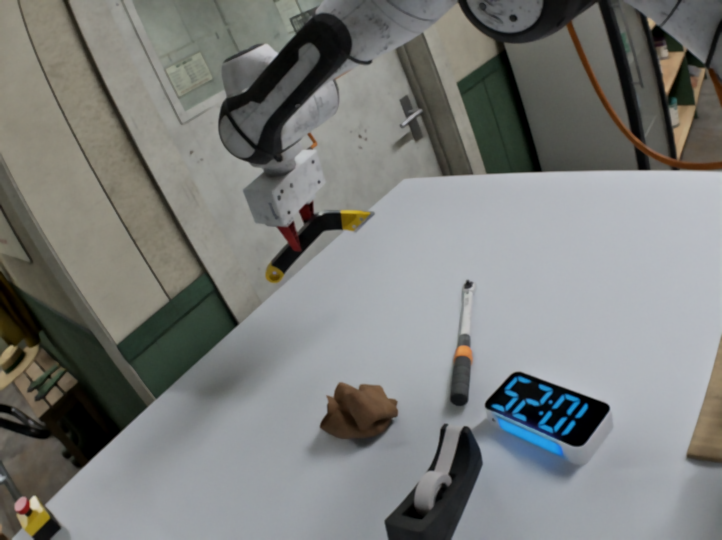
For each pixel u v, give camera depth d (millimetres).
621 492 530
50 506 883
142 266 1108
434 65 1732
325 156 1589
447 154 1931
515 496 590
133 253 1091
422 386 818
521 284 934
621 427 604
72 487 915
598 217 1012
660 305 745
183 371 1195
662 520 473
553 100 1978
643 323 731
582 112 1928
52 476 2586
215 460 848
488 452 663
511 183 1285
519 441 657
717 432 516
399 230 1303
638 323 736
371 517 645
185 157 1273
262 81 602
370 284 1140
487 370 791
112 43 987
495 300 926
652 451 554
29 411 3381
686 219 885
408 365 873
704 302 705
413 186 1504
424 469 681
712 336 646
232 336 1181
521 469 619
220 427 919
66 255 986
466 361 787
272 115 623
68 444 2388
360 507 666
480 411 728
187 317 1194
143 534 750
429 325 941
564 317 817
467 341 832
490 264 1026
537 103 2032
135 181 1080
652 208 960
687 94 3145
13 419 3378
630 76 1733
